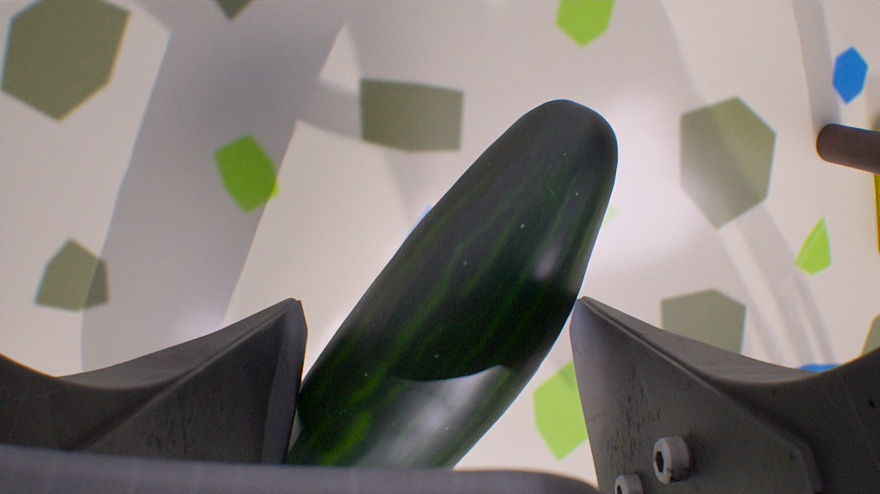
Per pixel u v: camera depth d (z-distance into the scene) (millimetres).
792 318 271
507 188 121
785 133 246
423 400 124
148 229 200
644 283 247
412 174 216
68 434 54
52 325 199
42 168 187
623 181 234
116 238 198
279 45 196
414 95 209
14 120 181
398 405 124
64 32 178
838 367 51
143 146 193
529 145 124
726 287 257
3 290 192
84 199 192
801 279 267
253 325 111
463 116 215
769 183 250
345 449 128
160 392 74
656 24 222
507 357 123
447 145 216
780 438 58
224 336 102
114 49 183
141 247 201
